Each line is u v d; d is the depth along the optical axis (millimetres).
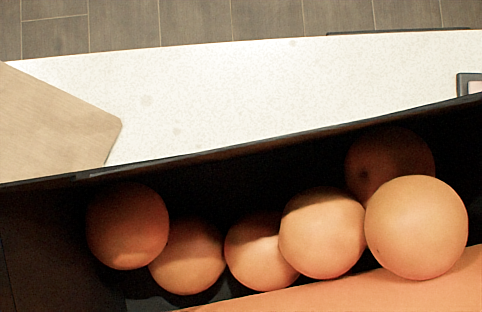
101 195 408
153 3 1424
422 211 323
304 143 454
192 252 437
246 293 505
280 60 516
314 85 515
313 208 379
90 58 514
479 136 418
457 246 327
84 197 447
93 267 429
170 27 1423
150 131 512
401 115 287
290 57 516
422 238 320
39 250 327
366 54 517
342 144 511
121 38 1420
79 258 402
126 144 511
